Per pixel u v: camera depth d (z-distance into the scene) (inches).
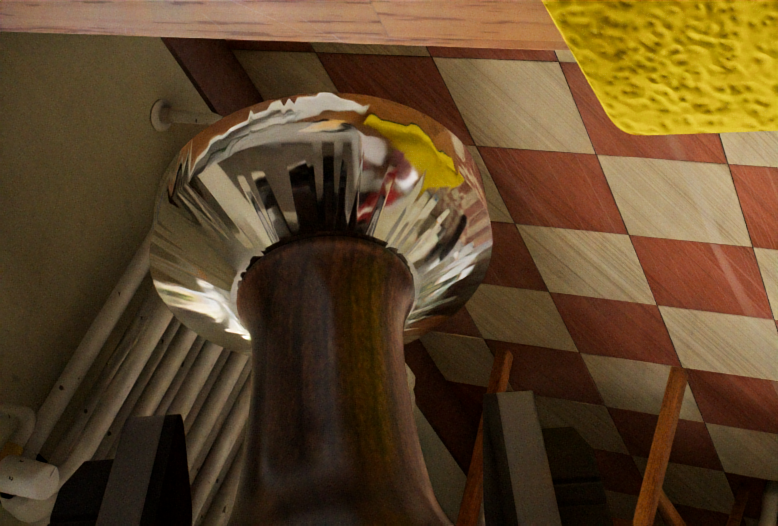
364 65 74.48
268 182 7.83
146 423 6.42
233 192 7.85
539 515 5.83
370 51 73.25
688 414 94.50
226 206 7.88
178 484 6.45
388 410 7.17
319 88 77.85
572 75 68.86
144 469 6.09
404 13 10.82
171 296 8.44
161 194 8.21
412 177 8.04
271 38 11.74
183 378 70.87
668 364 89.73
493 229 83.66
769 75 8.00
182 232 8.03
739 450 96.22
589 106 70.42
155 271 8.32
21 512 58.58
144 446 6.25
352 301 7.69
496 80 71.41
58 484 59.27
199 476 68.29
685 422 95.67
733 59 7.99
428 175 8.10
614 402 97.01
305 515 6.23
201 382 67.32
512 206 80.78
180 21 12.02
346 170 7.88
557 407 101.00
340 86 76.93
